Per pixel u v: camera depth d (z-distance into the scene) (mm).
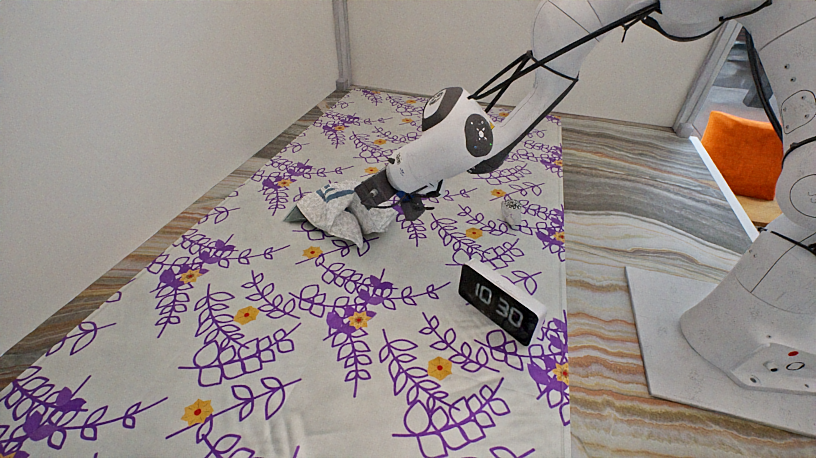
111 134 719
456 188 1030
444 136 613
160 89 799
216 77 939
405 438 539
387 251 833
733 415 574
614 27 543
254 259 802
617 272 806
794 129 470
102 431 535
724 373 623
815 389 597
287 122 1274
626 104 1374
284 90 1222
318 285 752
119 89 717
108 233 752
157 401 569
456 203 977
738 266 596
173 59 814
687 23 544
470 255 831
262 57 1088
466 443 537
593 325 699
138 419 548
